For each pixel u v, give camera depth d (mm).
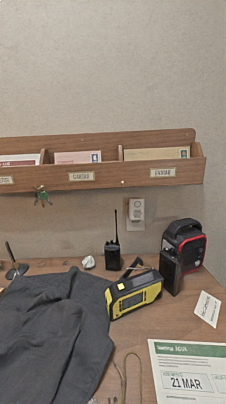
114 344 277
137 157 425
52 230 518
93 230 520
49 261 527
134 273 451
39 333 292
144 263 493
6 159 426
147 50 366
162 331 294
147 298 338
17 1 336
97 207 493
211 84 389
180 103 402
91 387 219
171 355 257
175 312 330
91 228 518
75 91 391
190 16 347
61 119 411
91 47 363
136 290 317
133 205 448
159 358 254
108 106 403
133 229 510
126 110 406
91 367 232
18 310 342
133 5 340
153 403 207
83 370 234
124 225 515
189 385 222
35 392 214
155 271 363
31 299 377
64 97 395
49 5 339
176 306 343
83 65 374
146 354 260
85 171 379
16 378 236
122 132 412
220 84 390
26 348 270
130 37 358
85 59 370
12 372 244
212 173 462
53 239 530
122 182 386
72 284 413
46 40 358
